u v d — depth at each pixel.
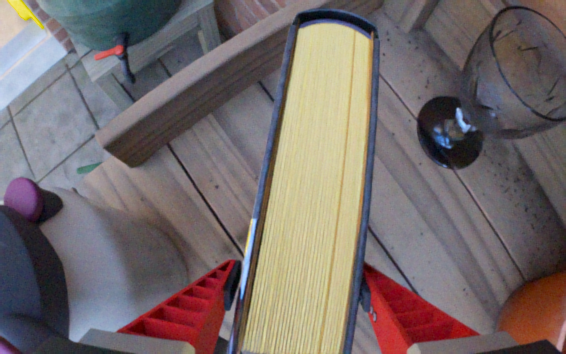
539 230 0.349
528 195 0.356
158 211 0.340
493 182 0.357
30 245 0.129
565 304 0.207
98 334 0.075
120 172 0.346
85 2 0.694
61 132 1.252
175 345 0.075
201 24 1.032
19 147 1.234
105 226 0.189
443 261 0.340
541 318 0.238
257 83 0.369
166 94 0.284
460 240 0.345
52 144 1.242
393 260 0.343
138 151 0.322
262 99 0.365
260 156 0.354
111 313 0.169
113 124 0.278
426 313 0.100
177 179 0.347
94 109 1.276
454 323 0.091
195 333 0.086
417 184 0.354
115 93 1.033
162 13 0.896
